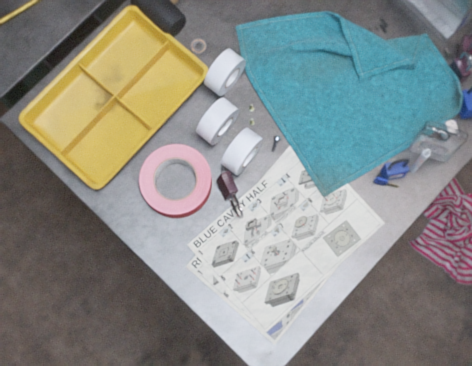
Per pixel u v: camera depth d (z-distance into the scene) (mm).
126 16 1460
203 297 1357
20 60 1449
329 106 1437
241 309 1351
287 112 1436
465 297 2146
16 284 2165
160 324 2134
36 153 1425
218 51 1472
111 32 1454
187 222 1391
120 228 1389
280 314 1348
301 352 2112
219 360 2109
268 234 1383
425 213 2198
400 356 2108
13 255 2185
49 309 2147
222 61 1378
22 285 2164
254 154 1400
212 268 1369
